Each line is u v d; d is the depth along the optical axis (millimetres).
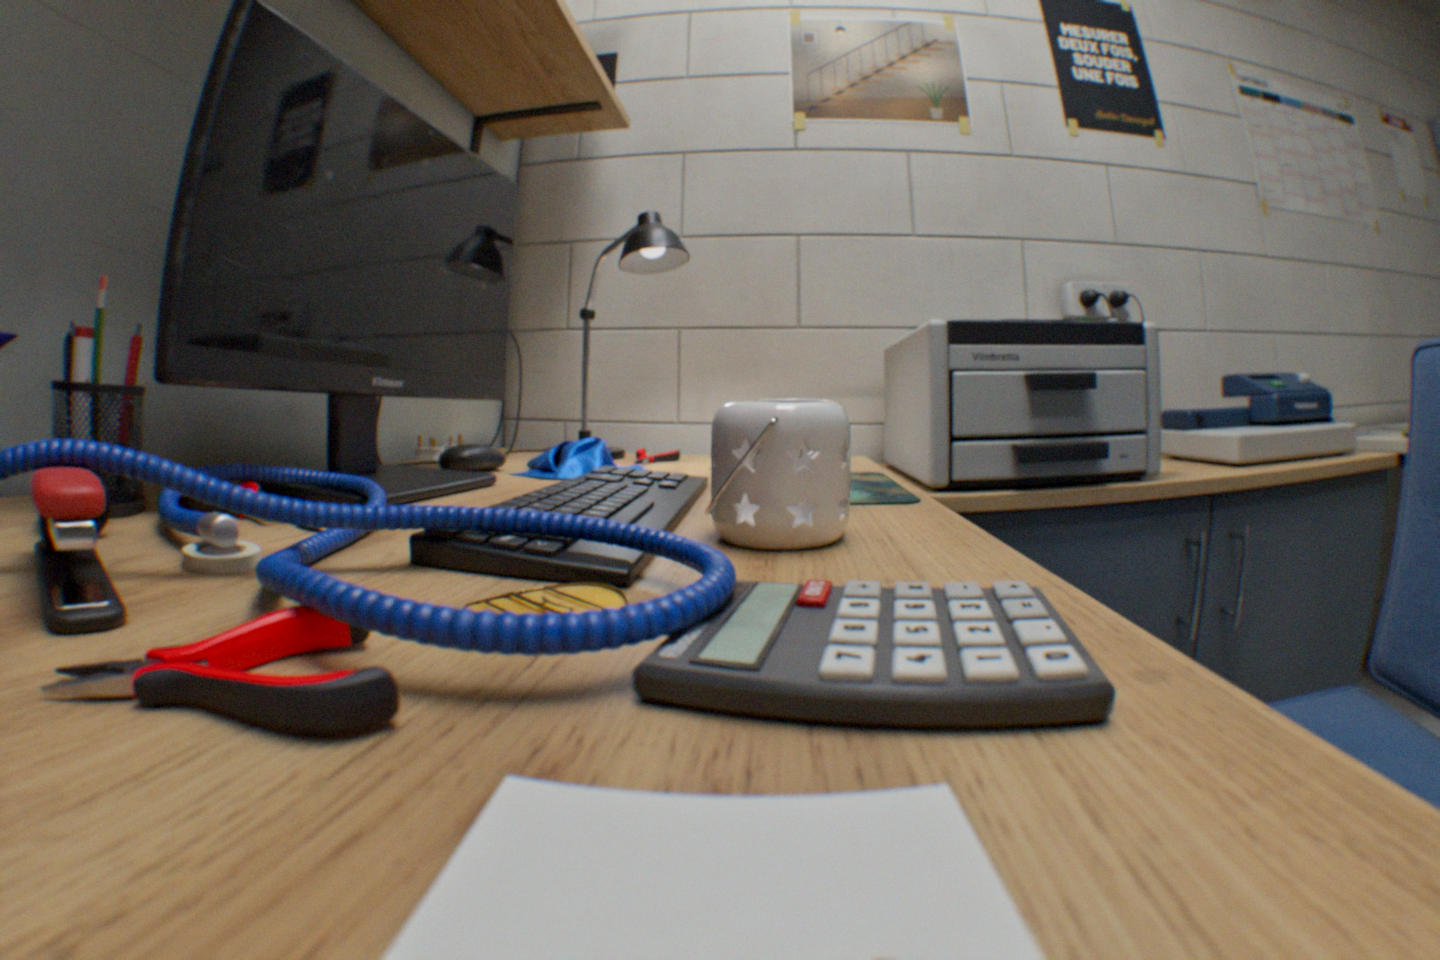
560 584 283
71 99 291
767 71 1296
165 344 306
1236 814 78
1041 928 66
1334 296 1116
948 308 1216
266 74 371
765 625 207
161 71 391
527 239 1310
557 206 1310
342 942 56
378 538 356
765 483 385
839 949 68
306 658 165
